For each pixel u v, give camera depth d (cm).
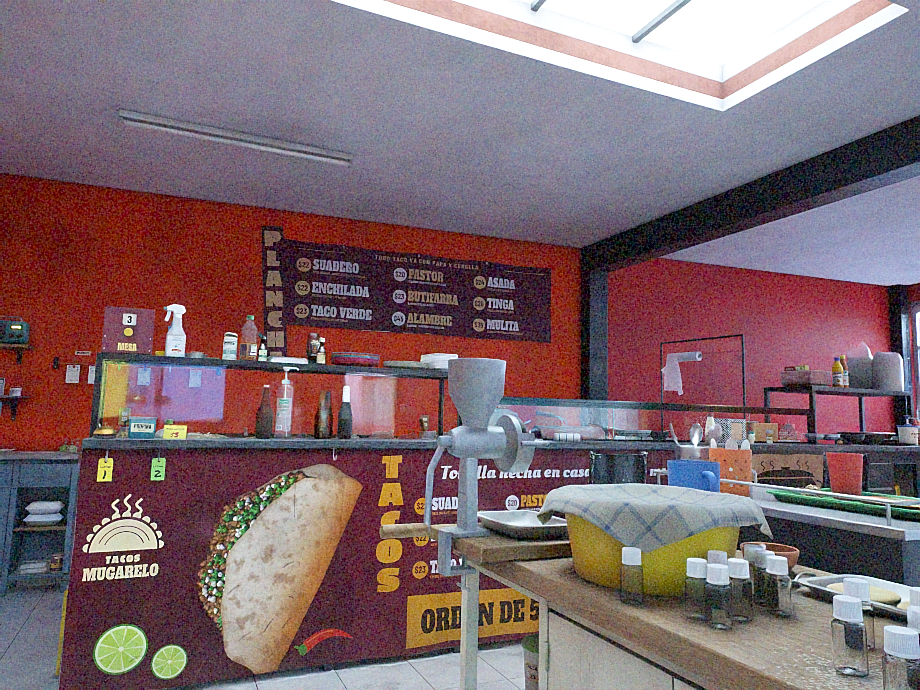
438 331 543.1
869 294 720.1
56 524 427.7
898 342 716.7
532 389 568.8
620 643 104.0
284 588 291.2
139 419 278.6
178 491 277.5
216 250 489.9
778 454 423.5
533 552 134.0
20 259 446.3
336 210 507.1
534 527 138.0
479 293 559.5
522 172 419.7
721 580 92.6
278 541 292.2
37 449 438.9
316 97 327.8
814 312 690.2
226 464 286.5
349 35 274.0
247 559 286.2
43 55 297.5
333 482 304.5
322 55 289.7
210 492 282.6
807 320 685.8
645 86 312.6
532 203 479.2
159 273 474.9
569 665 115.9
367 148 388.2
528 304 574.8
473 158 399.0
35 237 450.6
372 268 529.2
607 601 104.4
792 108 328.3
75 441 446.7
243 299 493.1
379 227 535.4
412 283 539.8
